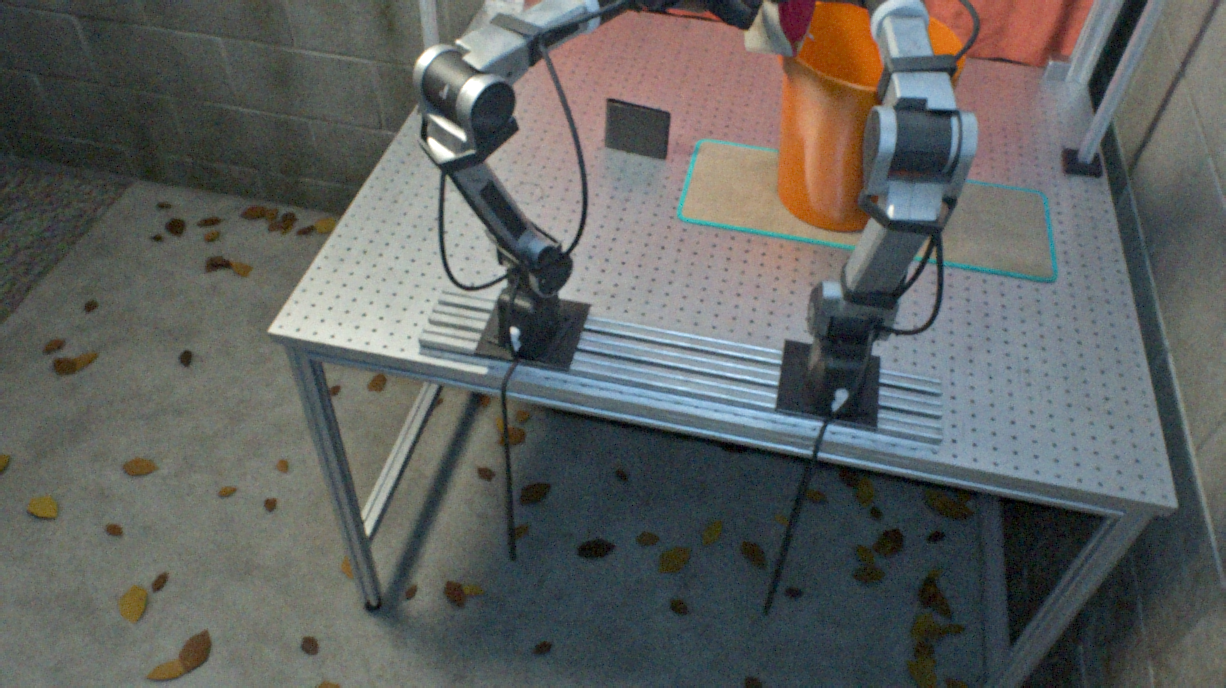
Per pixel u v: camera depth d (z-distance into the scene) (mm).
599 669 1856
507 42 976
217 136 2654
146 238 2661
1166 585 1290
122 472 2130
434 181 1592
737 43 1930
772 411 1261
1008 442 1256
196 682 1812
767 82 1834
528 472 2166
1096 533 1317
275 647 1864
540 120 1723
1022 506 1941
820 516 2111
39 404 2252
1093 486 1212
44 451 2162
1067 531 1676
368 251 1469
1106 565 1320
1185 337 1377
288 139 2605
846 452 1259
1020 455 1242
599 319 1344
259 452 2179
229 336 2420
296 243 2667
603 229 1523
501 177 1606
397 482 1893
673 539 2059
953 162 926
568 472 2169
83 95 2659
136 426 2218
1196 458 1288
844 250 1507
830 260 1490
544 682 1834
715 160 1652
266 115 2563
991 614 1716
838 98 1330
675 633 1912
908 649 1905
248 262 2608
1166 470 1233
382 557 2006
